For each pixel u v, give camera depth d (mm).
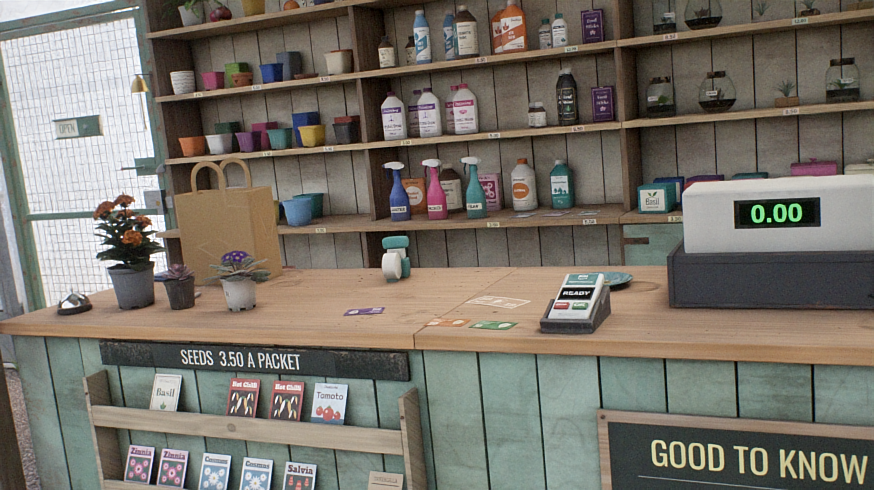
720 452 1439
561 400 1557
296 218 3707
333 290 2124
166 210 4544
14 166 4965
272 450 1870
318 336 1722
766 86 3147
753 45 3141
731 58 3176
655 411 1489
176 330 1881
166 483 1977
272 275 2368
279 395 1813
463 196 3745
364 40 3572
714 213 1594
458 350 1594
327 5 3526
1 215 5150
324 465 1820
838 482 1367
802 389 1378
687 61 3245
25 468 3591
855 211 1493
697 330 1469
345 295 2049
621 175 3432
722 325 1485
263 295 2146
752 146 3203
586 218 3096
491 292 1926
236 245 2311
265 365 1816
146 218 2152
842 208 1501
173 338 1890
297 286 2222
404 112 3562
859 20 2892
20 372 2174
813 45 3055
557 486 1594
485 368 1613
